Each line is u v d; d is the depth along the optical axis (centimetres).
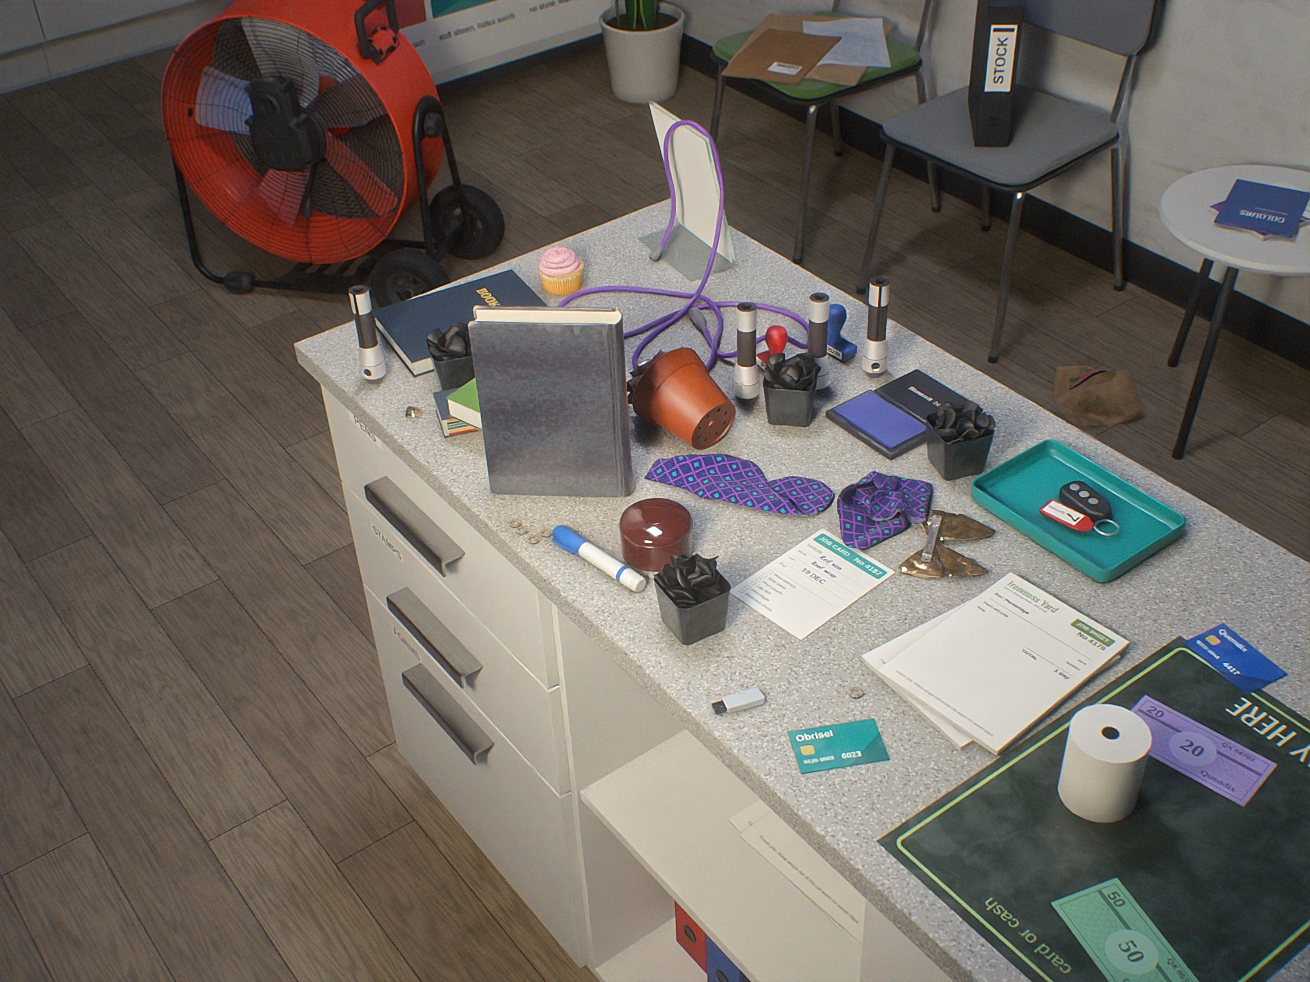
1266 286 350.6
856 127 444.2
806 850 186.2
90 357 373.9
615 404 166.6
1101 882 130.5
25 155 465.9
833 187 428.6
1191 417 319.5
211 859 251.3
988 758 141.9
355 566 308.1
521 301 205.0
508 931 237.9
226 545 314.9
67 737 274.1
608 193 431.1
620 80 472.5
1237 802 136.5
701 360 181.9
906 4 407.7
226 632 294.2
